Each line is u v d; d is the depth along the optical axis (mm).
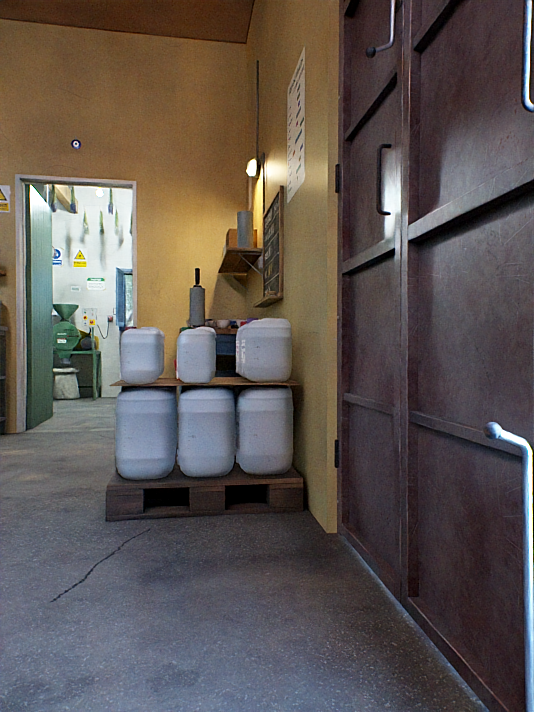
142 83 4663
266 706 1068
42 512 2320
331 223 2044
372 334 1731
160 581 1627
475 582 1123
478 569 1111
